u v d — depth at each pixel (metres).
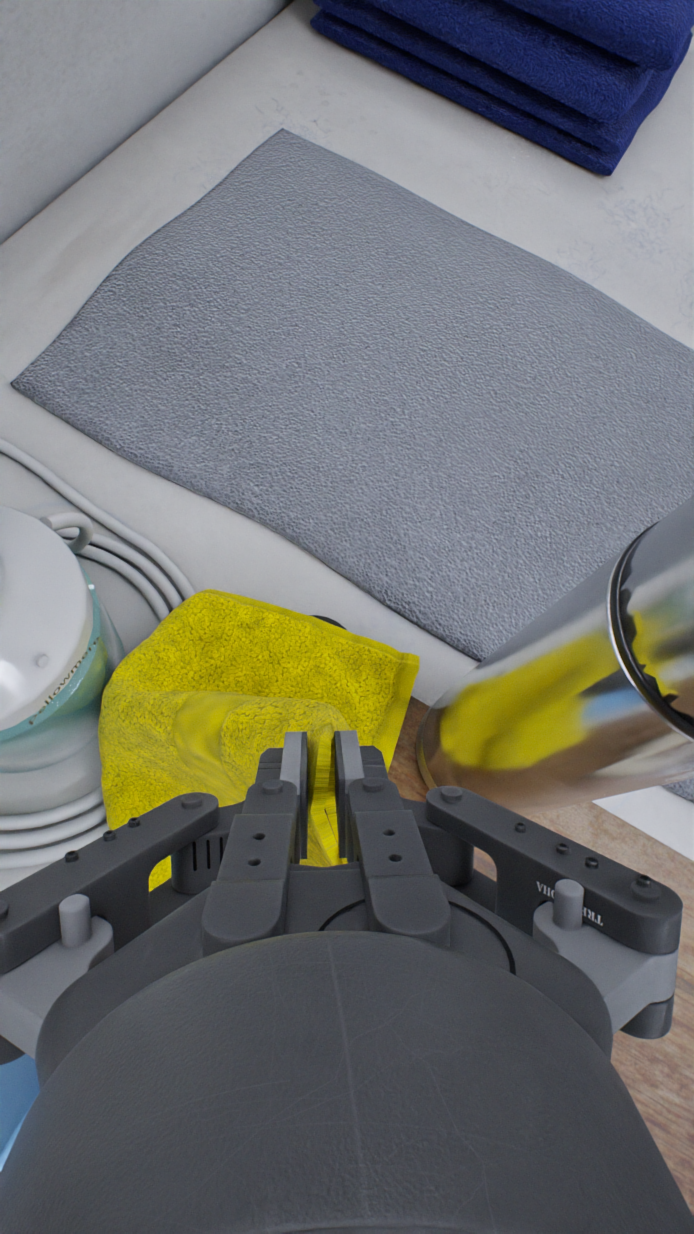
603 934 0.120
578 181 0.533
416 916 0.102
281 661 0.322
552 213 0.515
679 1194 0.061
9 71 0.375
